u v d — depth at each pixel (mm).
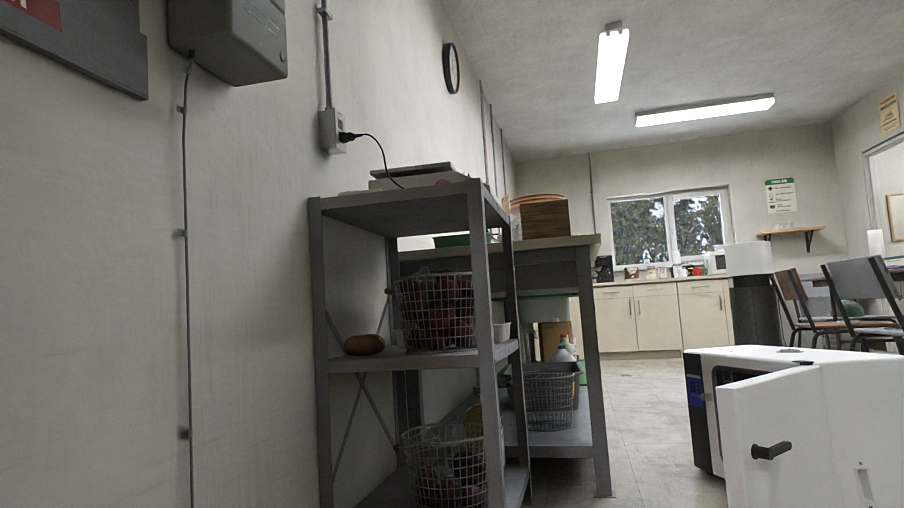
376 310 1877
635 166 6870
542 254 1966
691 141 6735
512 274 1924
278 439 1229
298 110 1451
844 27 4170
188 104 1029
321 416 1398
